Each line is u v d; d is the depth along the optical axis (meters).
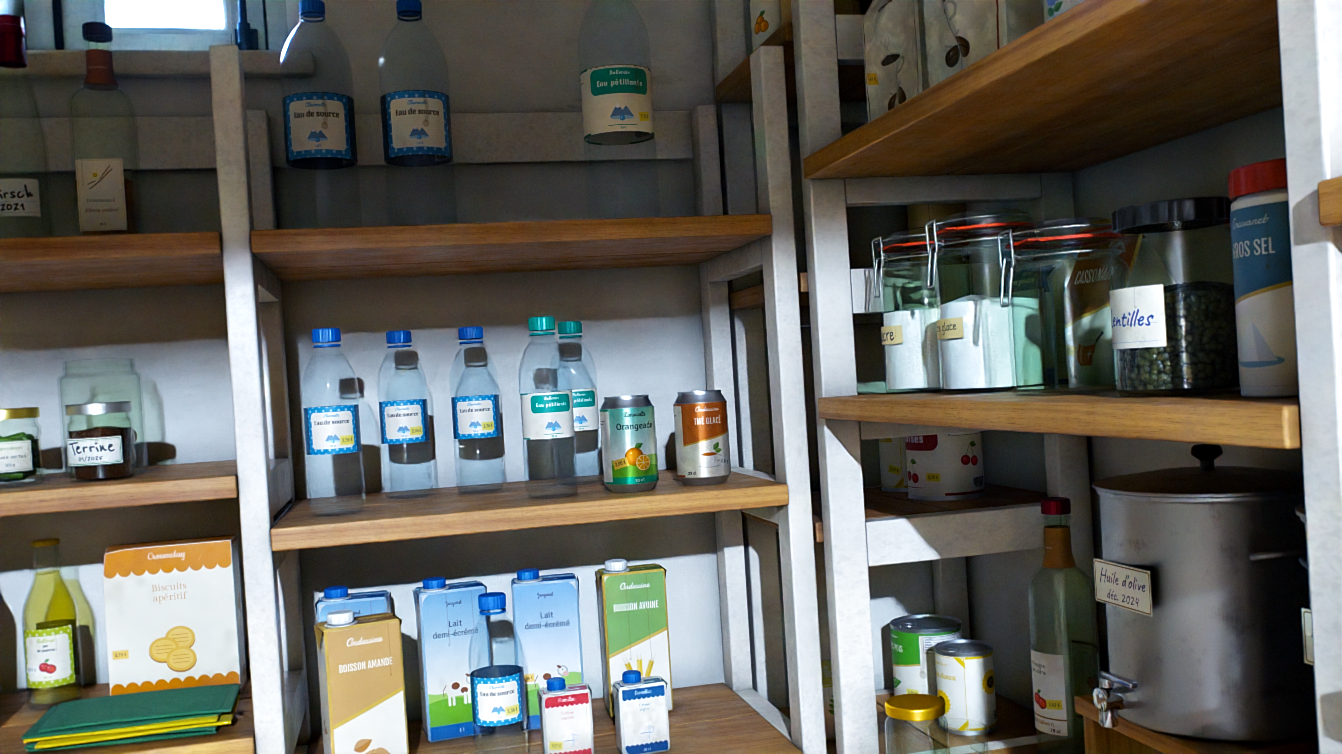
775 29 1.563
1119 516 1.064
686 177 1.727
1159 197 1.306
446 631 1.529
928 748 1.502
